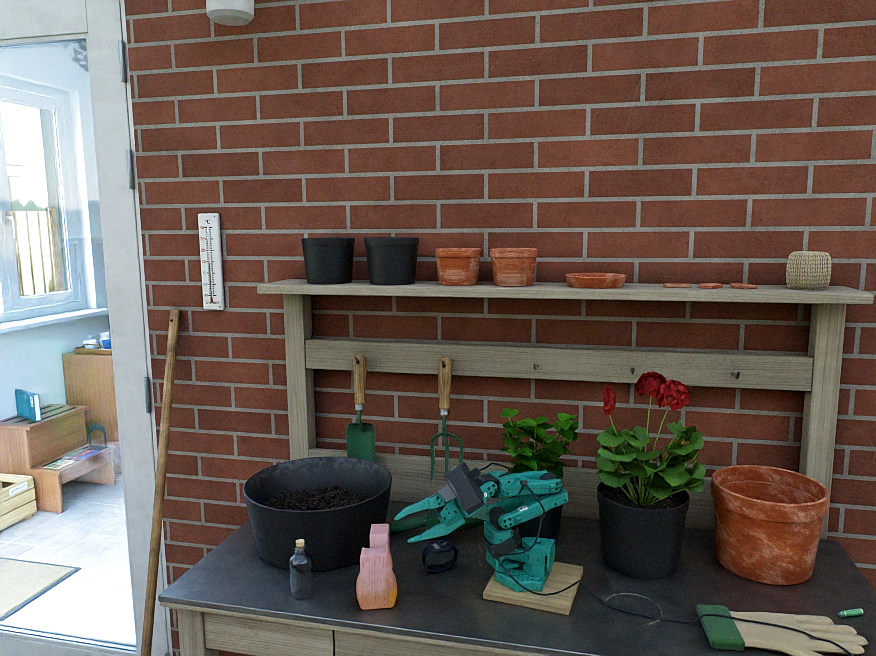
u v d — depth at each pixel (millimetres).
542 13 1444
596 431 1551
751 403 1463
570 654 1048
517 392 1581
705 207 1426
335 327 1664
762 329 1436
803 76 1348
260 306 1703
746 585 1233
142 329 1859
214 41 1626
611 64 1427
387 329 1633
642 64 1413
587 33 1429
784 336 1428
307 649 1191
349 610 1164
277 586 1243
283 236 1660
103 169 1812
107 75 1768
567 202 1490
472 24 1481
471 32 1484
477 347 1523
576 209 1488
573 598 1183
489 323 1572
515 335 1562
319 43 1567
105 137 1796
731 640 1044
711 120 1399
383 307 1627
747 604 1172
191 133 1676
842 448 1434
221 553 1369
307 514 1253
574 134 1466
